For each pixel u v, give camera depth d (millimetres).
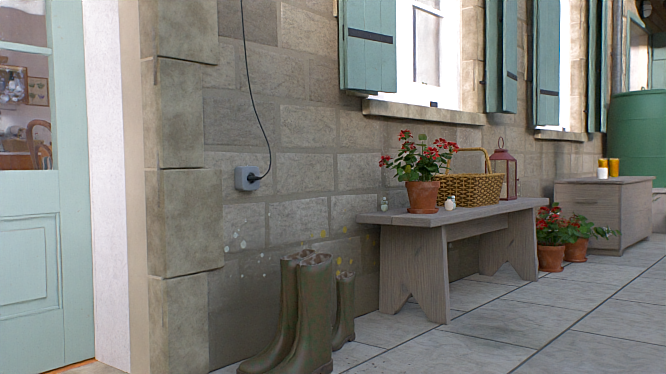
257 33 1954
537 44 3757
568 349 1980
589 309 2498
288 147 2082
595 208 3892
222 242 1827
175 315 1692
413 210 2325
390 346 2032
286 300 1824
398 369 1804
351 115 2380
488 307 2555
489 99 3275
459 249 3180
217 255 1812
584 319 2348
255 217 1957
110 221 1853
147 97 1685
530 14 3928
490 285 3010
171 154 1672
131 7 1717
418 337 2130
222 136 1841
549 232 3368
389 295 2450
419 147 2821
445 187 2659
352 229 2394
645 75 6610
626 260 3696
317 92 2202
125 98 1763
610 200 3830
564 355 1919
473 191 2579
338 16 2280
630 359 1878
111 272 1863
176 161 1686
